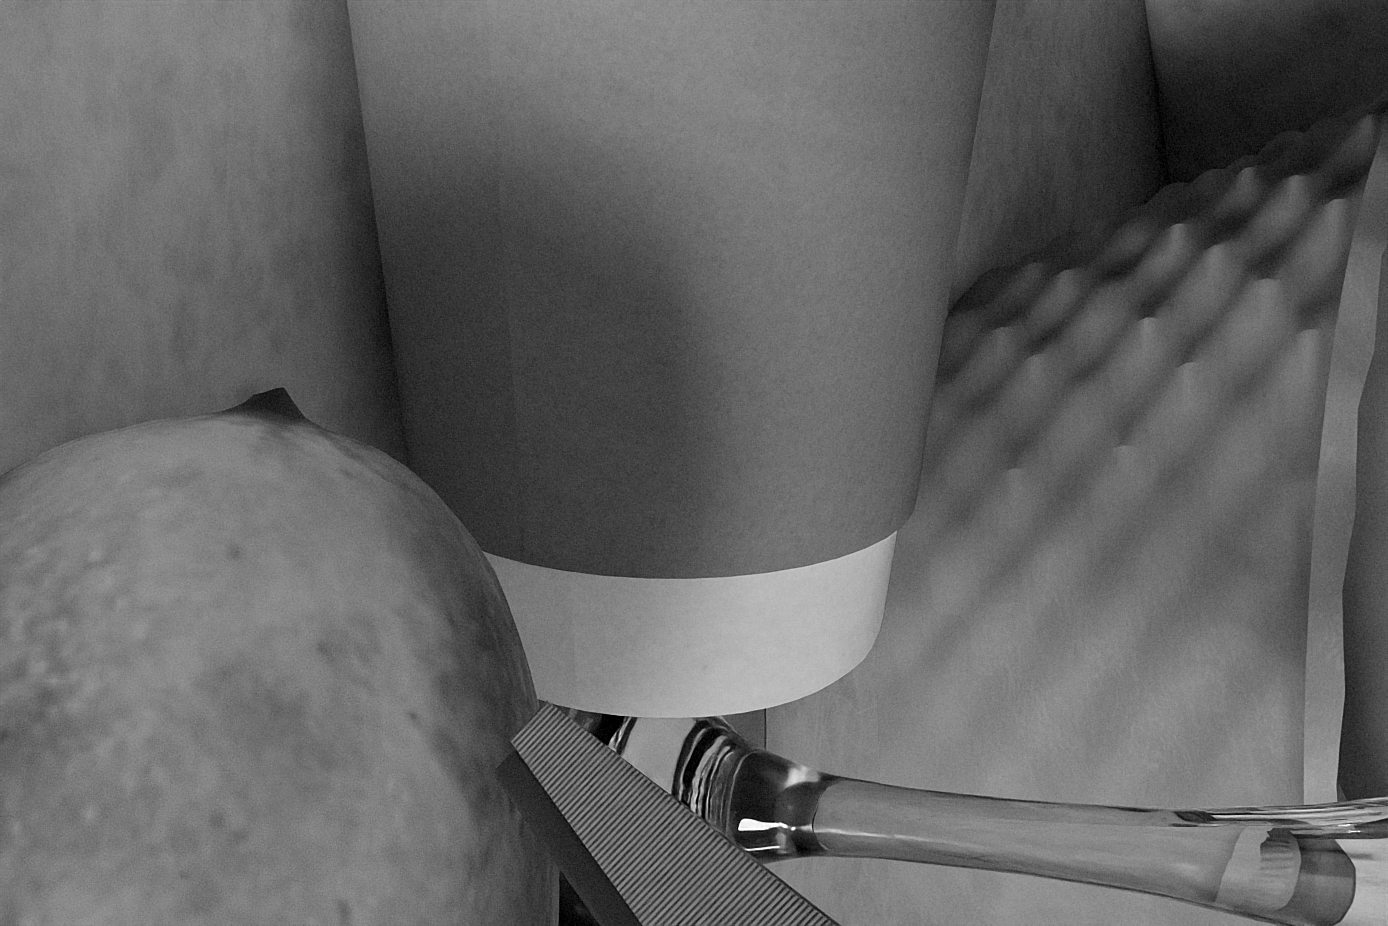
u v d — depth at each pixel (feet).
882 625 1.511
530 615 1.013
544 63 0.926
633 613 0.999
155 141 0.938
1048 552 1.438
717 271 0.947
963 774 1.487
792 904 0.494
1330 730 1.338
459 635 0.734
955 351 1.541
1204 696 1.380
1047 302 1.509
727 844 0.510
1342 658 1.336
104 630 0.689
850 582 1.025
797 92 0.930
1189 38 1.848
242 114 0.981
